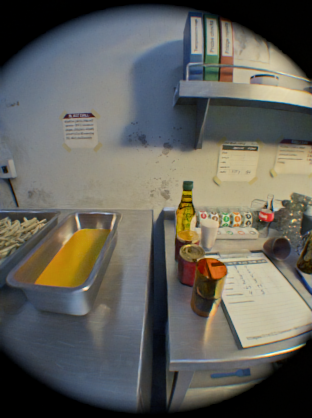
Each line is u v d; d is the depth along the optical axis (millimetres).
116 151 746
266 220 647
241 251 585
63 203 856
